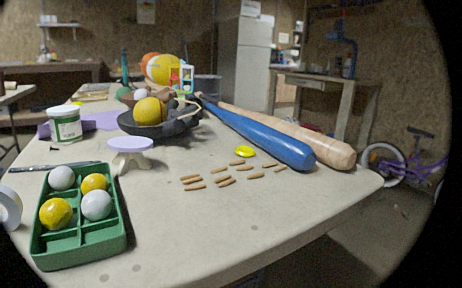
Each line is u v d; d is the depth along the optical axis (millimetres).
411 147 1590
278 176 416
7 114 2302
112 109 887
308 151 412
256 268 254
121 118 568
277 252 265
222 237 265
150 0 3241
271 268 943
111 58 3216
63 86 3003
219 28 3820
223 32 3699
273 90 2417
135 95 874
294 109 2737
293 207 325
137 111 557
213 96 2730
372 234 1116
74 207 279
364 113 1911
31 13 2554
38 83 2832
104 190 307
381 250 988
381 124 1827
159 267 217
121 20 3136
